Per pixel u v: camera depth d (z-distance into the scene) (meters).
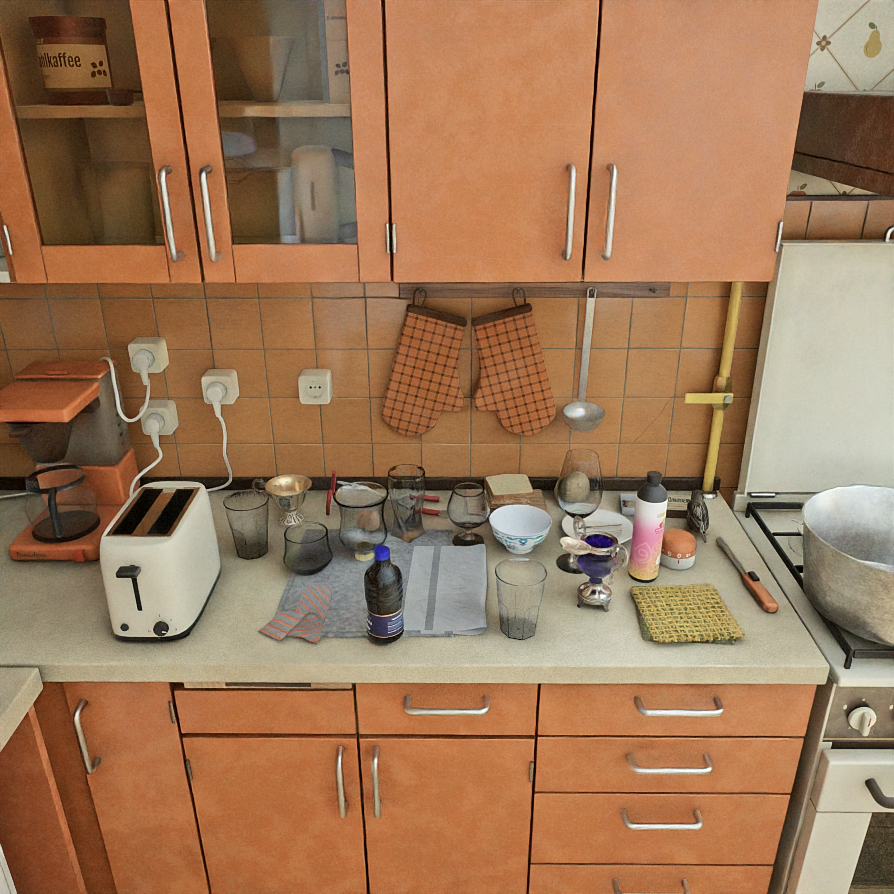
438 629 1.337
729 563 1.523
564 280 1.270
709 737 1.352
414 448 1.769
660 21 1.117
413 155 1.194
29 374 1.545
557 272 1.265
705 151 1.187
